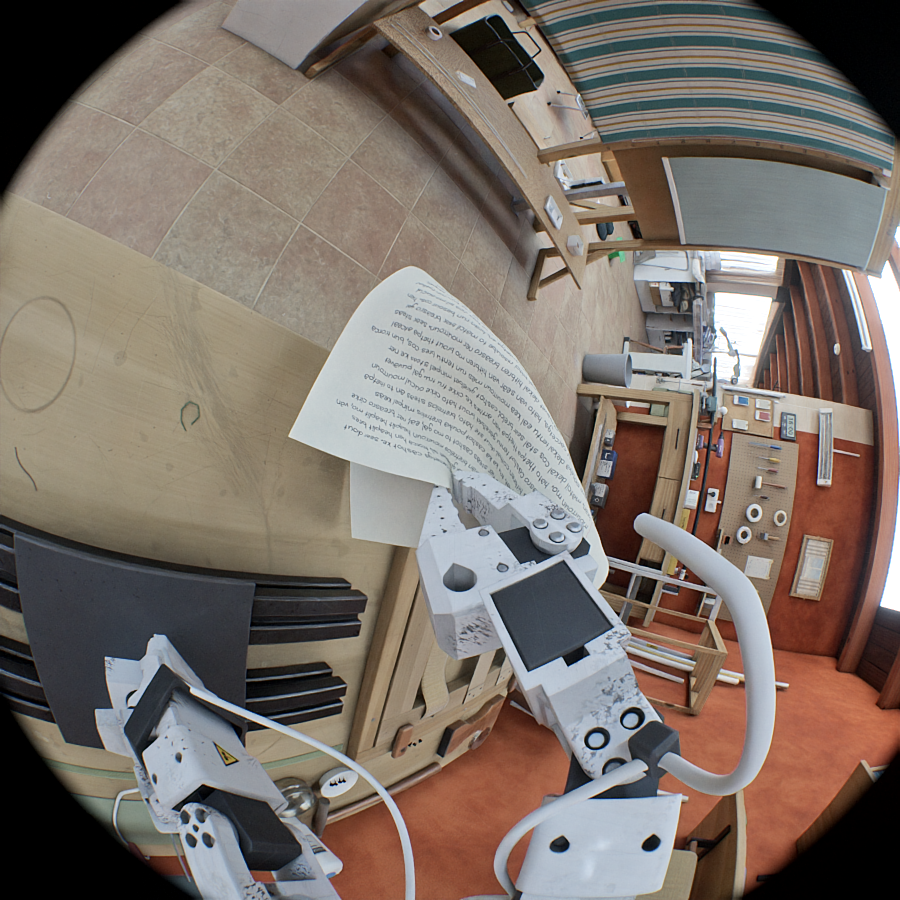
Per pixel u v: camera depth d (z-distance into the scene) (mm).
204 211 503
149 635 110
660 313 4240
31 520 70
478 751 598
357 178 802
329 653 269
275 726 95
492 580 113
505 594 93
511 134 883
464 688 441
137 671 92
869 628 771
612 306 2931
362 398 185
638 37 339
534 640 78
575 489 171
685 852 144
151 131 279
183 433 162
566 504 168
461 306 195
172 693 78
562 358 2098
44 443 81
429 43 501
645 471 2484
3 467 52
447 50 556
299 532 239
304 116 587
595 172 2400
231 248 593
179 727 62
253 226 618
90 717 56
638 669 1224
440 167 1043
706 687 793
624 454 2622
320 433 162
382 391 191
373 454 171
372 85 693
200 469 173
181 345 151
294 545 236
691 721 744
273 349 203
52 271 62
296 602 199
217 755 65
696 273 3059
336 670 276
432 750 443
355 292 909
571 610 83
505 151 874
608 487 2393
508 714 792
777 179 565
